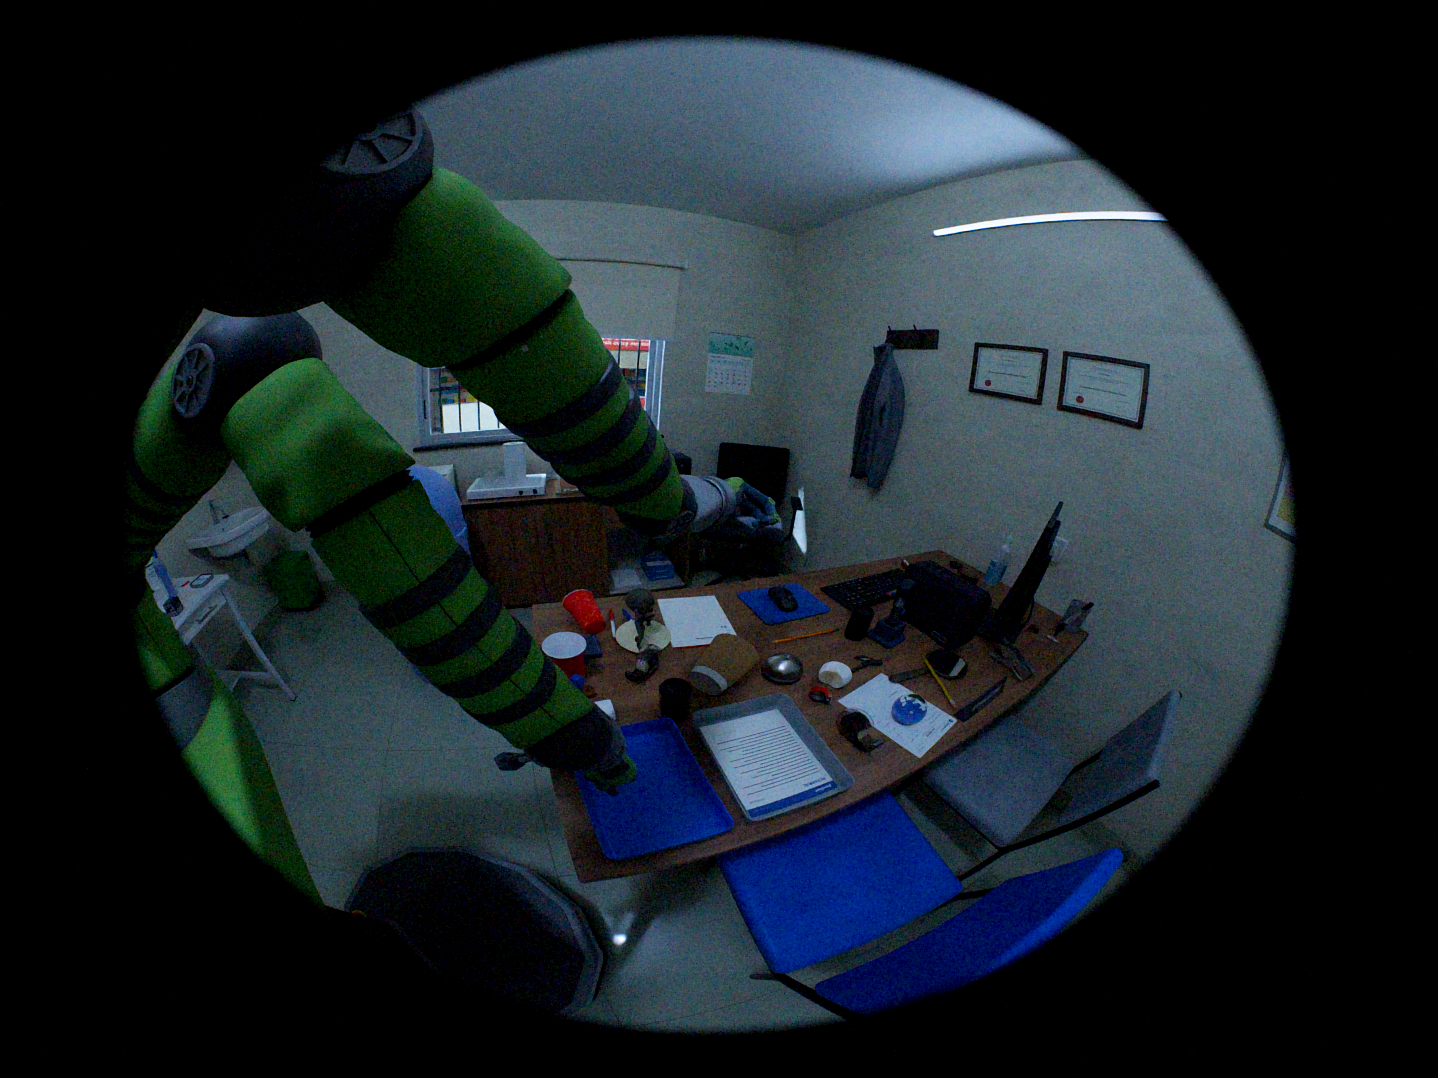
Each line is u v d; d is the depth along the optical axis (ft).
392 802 2.487
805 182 3.780
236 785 0.305
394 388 5.149
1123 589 2.471
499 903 1.407
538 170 3.246
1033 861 1.915
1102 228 1.443
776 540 7.123
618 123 2.261
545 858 2.419
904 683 2.365
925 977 0.380
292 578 4.806
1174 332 1.382
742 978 1.249
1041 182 1.658
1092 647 2.761
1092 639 2.775
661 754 1.774
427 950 0.723
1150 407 1.946
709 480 1.426
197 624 1.708
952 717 1.999
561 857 2.472
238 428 0.289
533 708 0.707
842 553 6.897
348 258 0.185
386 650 4.904
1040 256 2.355
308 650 4.291
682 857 1.177
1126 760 1.224
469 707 0.649
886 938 1.520
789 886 1.538
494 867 1.732
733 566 8.266
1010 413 3.561
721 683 2.148
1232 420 1.115
